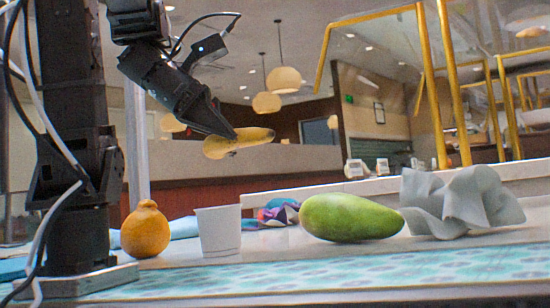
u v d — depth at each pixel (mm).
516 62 9535
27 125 543
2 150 1232
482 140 11903
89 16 618
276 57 9126
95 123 601
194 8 6358
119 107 9871
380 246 621
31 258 539
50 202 572
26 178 7992
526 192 1349
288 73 6851
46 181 588
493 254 488
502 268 416
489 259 464
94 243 565
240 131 818
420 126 12796
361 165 1784
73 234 557
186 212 3266
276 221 1140
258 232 1086
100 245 570
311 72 10635
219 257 707
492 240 560
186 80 839
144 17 831
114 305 475
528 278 369
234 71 9780
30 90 563
